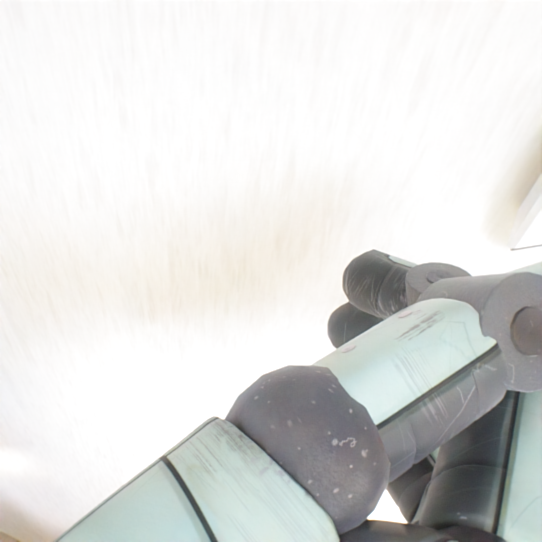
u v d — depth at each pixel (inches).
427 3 6.82
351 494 2.91
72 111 10.59
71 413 23.67
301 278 11.45
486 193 8.37
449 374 3.22
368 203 9.38
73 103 10.42
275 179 9.81
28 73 10.32
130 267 13.69
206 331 14.46
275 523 2.65
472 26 6.80
